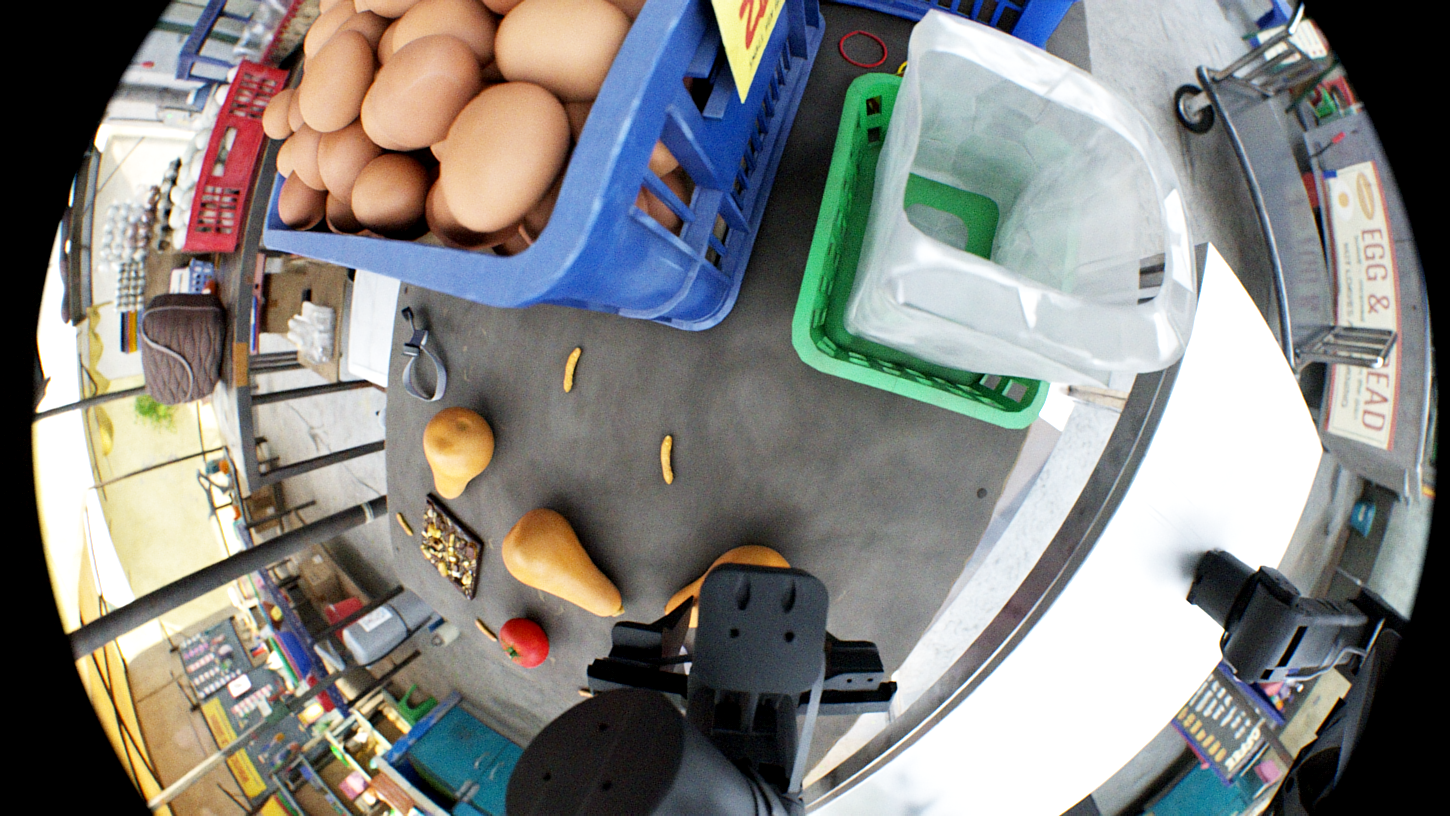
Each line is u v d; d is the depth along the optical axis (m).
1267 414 0.139
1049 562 0.250
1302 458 0.118
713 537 0.306
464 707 1.713
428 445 0.278
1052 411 0.774
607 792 0.064
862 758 0.316
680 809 0.061
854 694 0.183
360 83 0.084
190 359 0.277
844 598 0.293
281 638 0.879
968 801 0.265
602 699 0.102
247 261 0.329
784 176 0.250
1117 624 0.207
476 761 1.385
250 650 1.381
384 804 1.207
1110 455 0.229
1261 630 0.078
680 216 0.163
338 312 1.052
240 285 0.329
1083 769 0.229
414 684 1.957
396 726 1.932
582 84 0.091
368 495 1.609
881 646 0.293
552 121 0.086
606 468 0.316
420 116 0.075
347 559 1.864
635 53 0.078
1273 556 0.141
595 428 0.312
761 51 0.123
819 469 0.280
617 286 0.135
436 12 0.067
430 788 1.251
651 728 0.083
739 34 0.097
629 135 0.086
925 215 0.230
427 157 0.166
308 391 0.930
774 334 0.271
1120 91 0.612
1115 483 0.212
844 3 0.207
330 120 0.084
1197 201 0.609
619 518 0.322
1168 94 0.526
